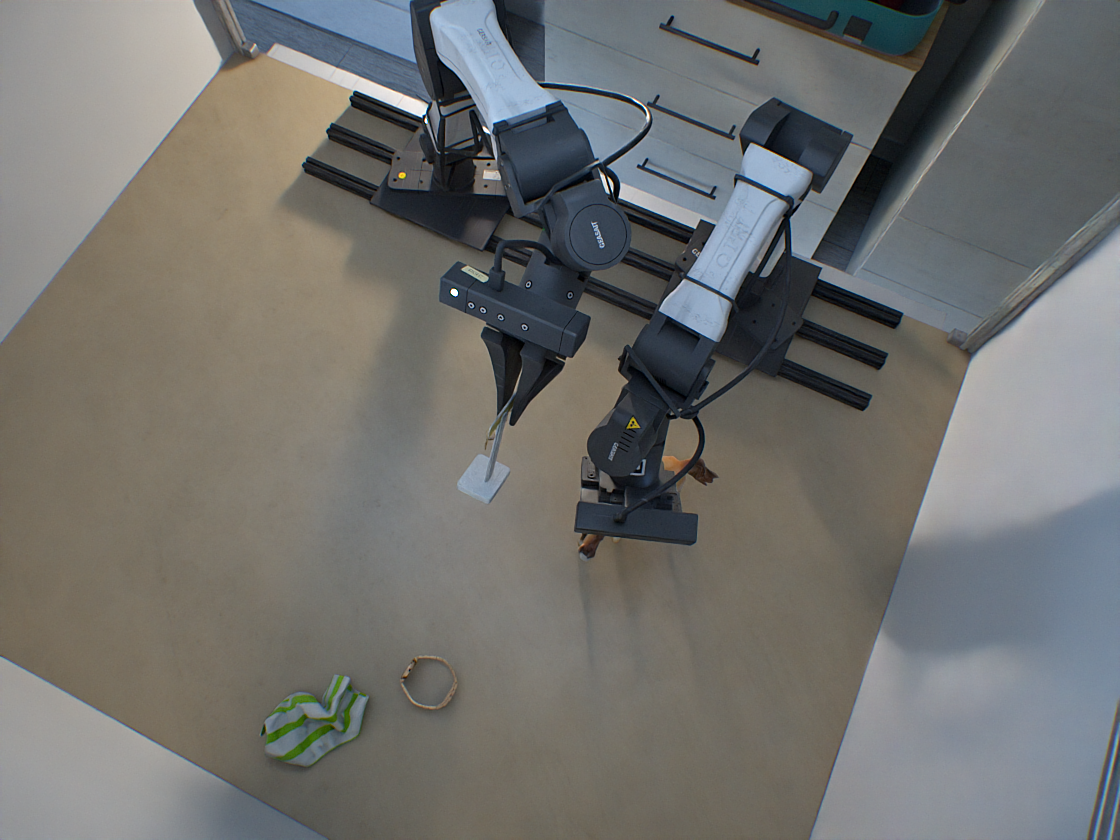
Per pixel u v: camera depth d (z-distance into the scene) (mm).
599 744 1023
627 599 1085
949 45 2034
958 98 1664
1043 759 607
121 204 1295
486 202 1269
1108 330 815
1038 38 1300
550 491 1136
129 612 1076
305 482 1139
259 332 1218
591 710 1037
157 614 1075
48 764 754
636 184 2263
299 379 1192
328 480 1140
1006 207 1611
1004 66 1366
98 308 1231
